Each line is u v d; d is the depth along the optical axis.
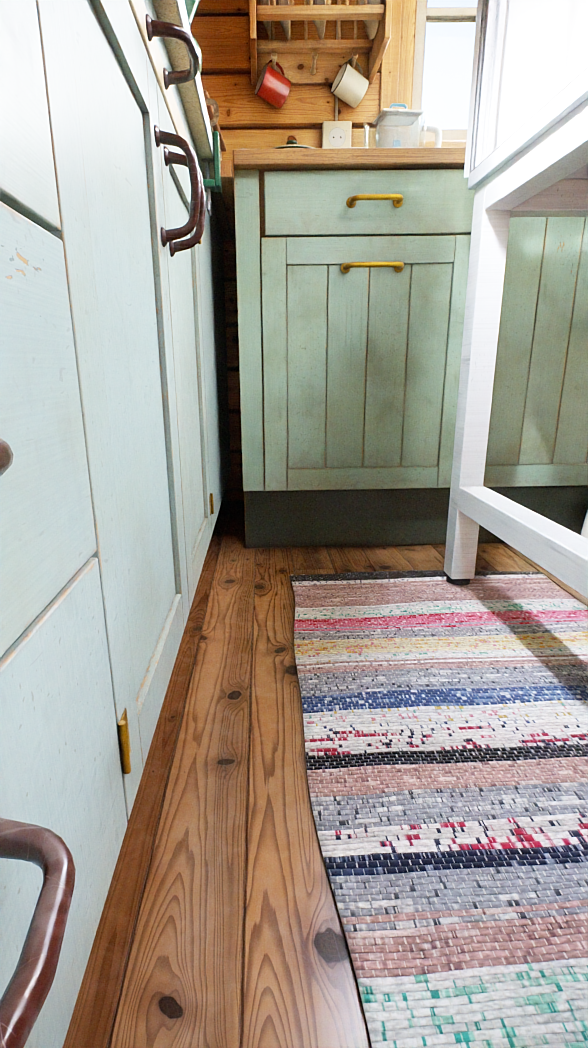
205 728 0.718
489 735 0.688
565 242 1.187
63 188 0.304
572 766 0.633
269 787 0.615
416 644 0.916
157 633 0.585
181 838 0.550
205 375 1.066
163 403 0.640
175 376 0.691
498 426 1.299
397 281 1.204
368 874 0.503
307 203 1.153
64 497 0.297
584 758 0.646
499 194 0.892
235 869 0.515
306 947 0.445
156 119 0.592
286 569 1.278
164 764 0.654
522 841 0.535
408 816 0.567
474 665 0.849
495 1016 0.392
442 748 0.666
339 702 0.761
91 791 0.333
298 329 1.229
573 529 1.435
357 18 1.372
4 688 0.225
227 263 1.712
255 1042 0.383
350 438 1.301
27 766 0.245
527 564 1.287
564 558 0.729
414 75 1.622
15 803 0.233
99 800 0.349
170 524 0.680
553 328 1.237
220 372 1.464
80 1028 0.393
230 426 1.857
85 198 0.343
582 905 0.471
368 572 1.238
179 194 0.812
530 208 0.955
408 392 1.272
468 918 0.461
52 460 0.281
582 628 0.962
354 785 0.610
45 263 0.277
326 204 1.154
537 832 0.545
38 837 0.195
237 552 1.401
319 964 0.432
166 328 0.631
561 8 0.928
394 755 0.656
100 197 0.403
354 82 1.510
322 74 1.558
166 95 0.650
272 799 0.598
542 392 1.278
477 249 0.982
